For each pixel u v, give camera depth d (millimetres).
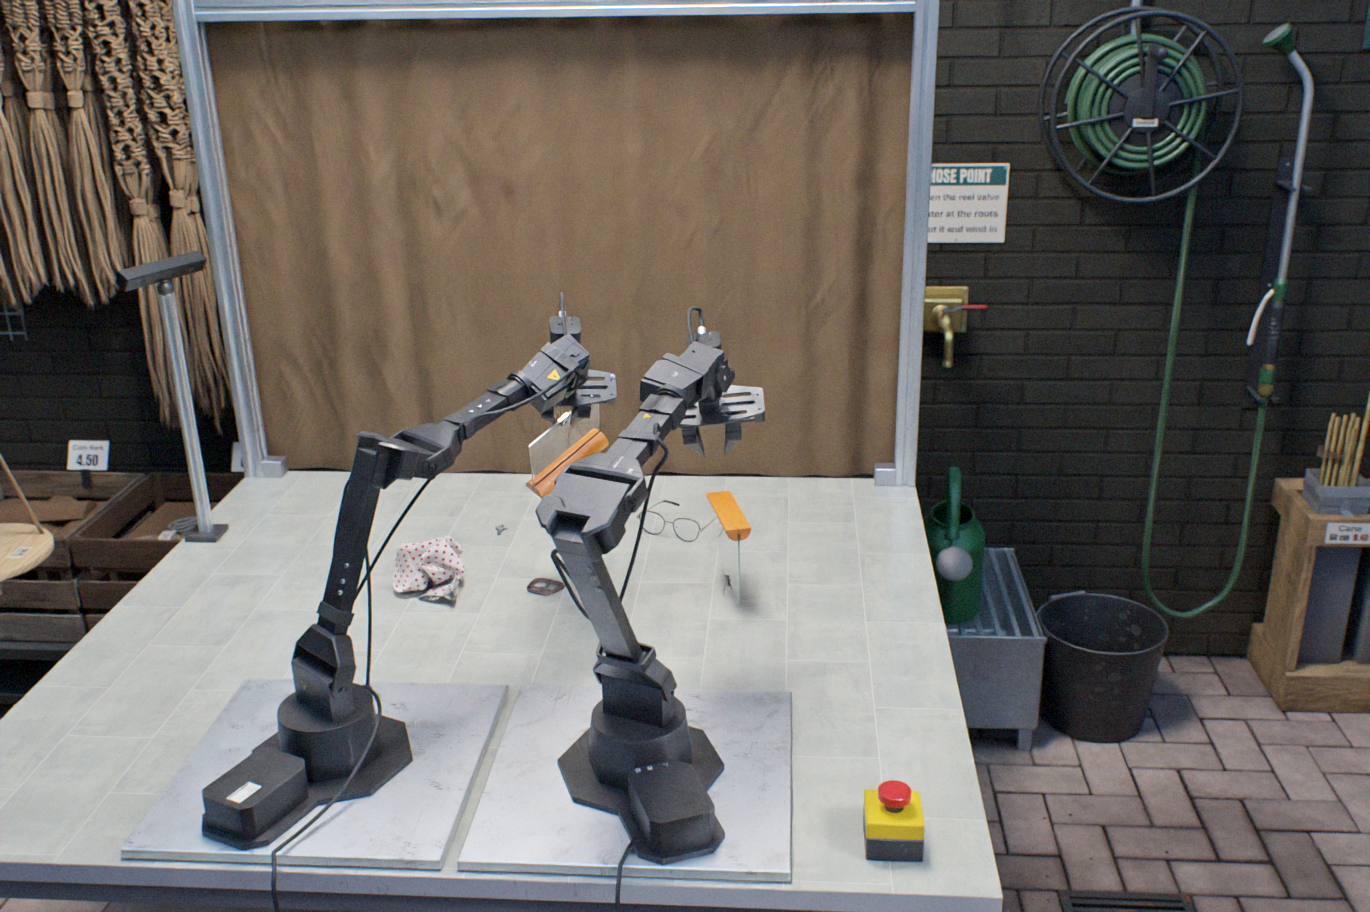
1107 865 2653
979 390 3184
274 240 2597
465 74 2451
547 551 2385
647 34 2399
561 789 1693
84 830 1657
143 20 2862
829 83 2410
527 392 1833
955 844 1603
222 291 2587
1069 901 2556
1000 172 2985
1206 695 3237
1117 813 2808
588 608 1568
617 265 2569
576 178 2505
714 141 2462
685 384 1649
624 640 1592
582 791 1674
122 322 3275
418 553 2294
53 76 2978
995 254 3059
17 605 3049
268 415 2732
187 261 2311
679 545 2399
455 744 1792
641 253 2544
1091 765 2970
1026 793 2884
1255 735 3068
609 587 1534
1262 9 2824
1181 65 2693
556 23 2406
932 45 2320
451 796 1683
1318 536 3001
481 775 1751
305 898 1603
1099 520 3287
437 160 2509
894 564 2312
